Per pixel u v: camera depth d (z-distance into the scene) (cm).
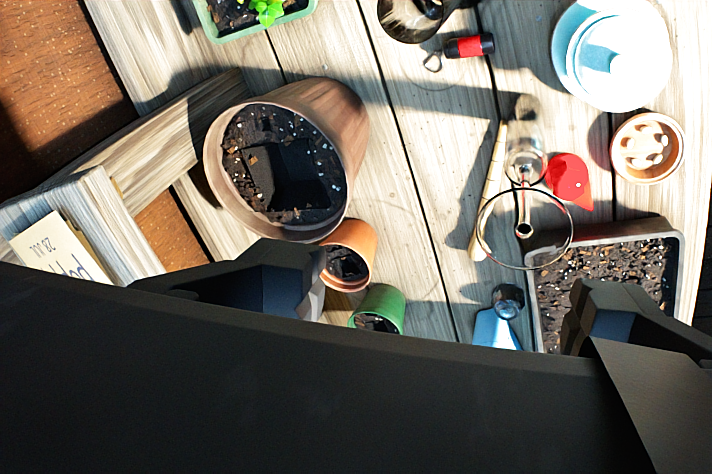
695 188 47.1
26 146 38.6
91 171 22.8
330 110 46.2
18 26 36.9
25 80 38.2
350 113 49.7
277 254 9.2
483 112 51.0
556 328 61.4
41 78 39.9
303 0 44.9
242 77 57.1
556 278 56.3
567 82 43.9
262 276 8.8
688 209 49.0
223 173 51.6
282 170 56.4
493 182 54.2
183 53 53.3
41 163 40.2
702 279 143.1
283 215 52.6
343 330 5.0
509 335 67.5
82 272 25.5
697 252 51.8
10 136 37.0
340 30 50.0
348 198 45.5
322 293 10.4
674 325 7.0
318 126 41.6
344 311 79.6
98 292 5.3
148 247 26.2
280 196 55.6
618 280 53.4
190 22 54.4
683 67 39.9
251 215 53.6
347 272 65.9
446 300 71.2
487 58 48.7
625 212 52.3
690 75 40.1
